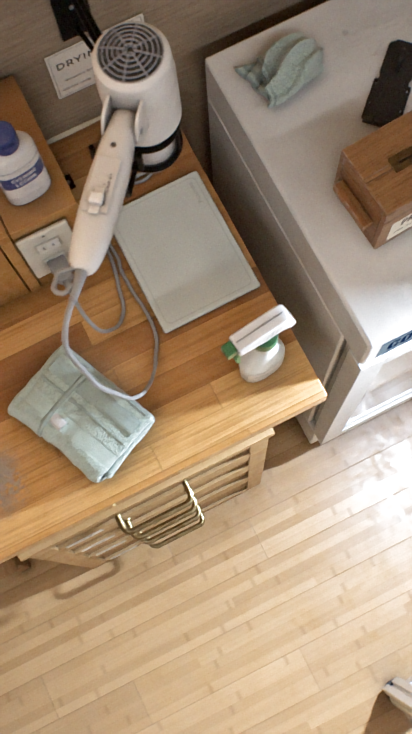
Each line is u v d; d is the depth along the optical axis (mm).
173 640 1838
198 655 1828
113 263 1230
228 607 1848
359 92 1170
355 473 1903
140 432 1138
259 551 1873
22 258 1124
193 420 1175
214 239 1227
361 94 1169
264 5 1232
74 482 1163
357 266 1111
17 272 1173
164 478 1163
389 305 1096
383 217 1028
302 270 1226
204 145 1521
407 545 1861
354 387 1285
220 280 1212
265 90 1160
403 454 1908
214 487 1544
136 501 1248
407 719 1777
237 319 1206
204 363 1194
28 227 1057
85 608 1863
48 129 1260
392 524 1873
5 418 1189
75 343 1210
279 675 1810
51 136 1280
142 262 1224
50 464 1170
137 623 1850
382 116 1155
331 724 1782
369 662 1808
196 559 1876
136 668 1828
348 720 1783
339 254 1116
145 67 782
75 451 1129
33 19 1042
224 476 1495
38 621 1861
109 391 960
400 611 1829
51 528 1150
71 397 1149
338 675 1805
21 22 1038
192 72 1300
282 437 1930
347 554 1862
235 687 1809
